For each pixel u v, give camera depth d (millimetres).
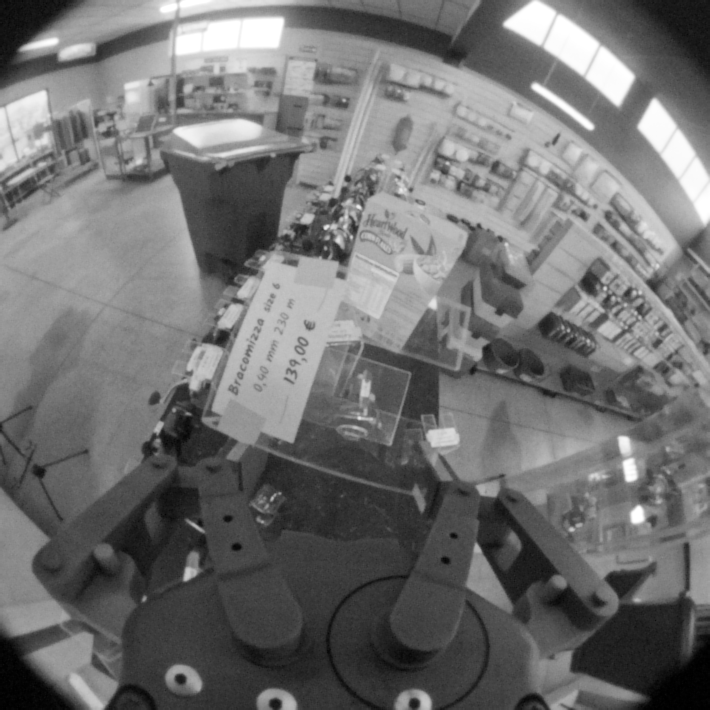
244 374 100
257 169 1316
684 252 3215
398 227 408
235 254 1704
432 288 465
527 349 1967
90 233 1904
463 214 3387
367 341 108
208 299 1803
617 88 1635
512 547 69
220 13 1757
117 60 1918
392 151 2851
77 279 1543
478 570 1147
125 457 1044
